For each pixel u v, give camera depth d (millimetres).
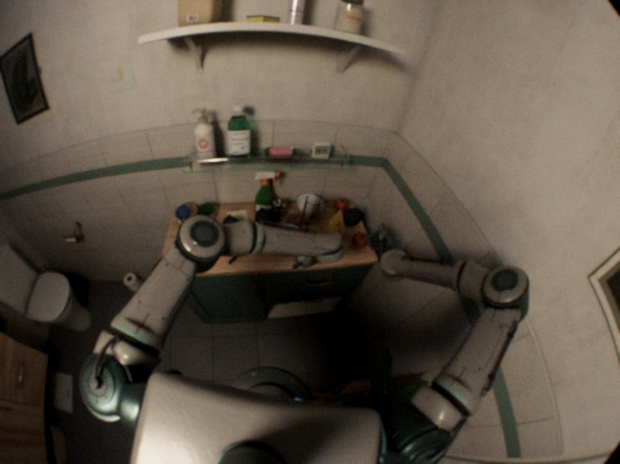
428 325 699
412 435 164
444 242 644
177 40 458
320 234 562
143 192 869
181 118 676
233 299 1038
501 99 355
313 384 1185
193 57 519
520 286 231
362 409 179
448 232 623
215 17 373
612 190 120
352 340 1409
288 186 1012
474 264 360
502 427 274
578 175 198
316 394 1042
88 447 501
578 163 193
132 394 159
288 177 972
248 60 572
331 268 917
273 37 524
